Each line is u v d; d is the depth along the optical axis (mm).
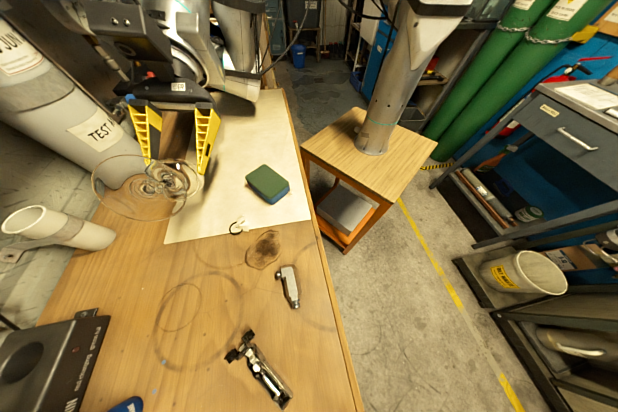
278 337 241
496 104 1226
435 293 1100
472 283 1092
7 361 188
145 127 274
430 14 319
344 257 1206
